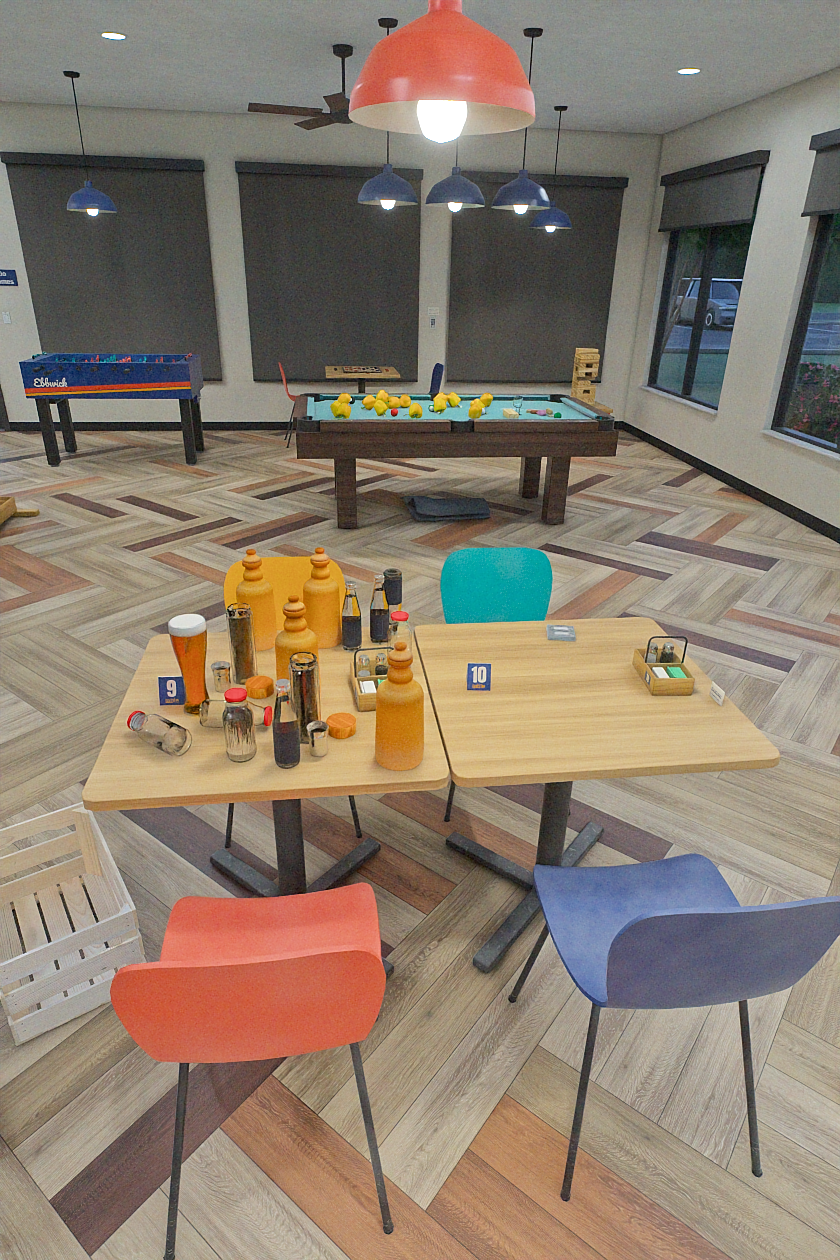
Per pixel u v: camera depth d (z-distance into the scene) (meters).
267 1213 1.477
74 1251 1.413
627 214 8.054
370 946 1.493
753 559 4.986
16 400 8.094
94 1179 1.525
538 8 4.167
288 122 7.298
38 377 6.417
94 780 1.511
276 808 1.946
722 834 2.513
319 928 1.543
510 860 2.380
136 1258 1.405
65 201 7.314
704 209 6.897
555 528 5.500
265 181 7.455
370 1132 1.411
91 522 5.388
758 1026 1.870
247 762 1.577
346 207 7.646
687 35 4.569
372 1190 1.518
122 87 6.271
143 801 1.468
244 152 7.360
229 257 7.749
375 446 4.940
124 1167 1.546
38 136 7.093
